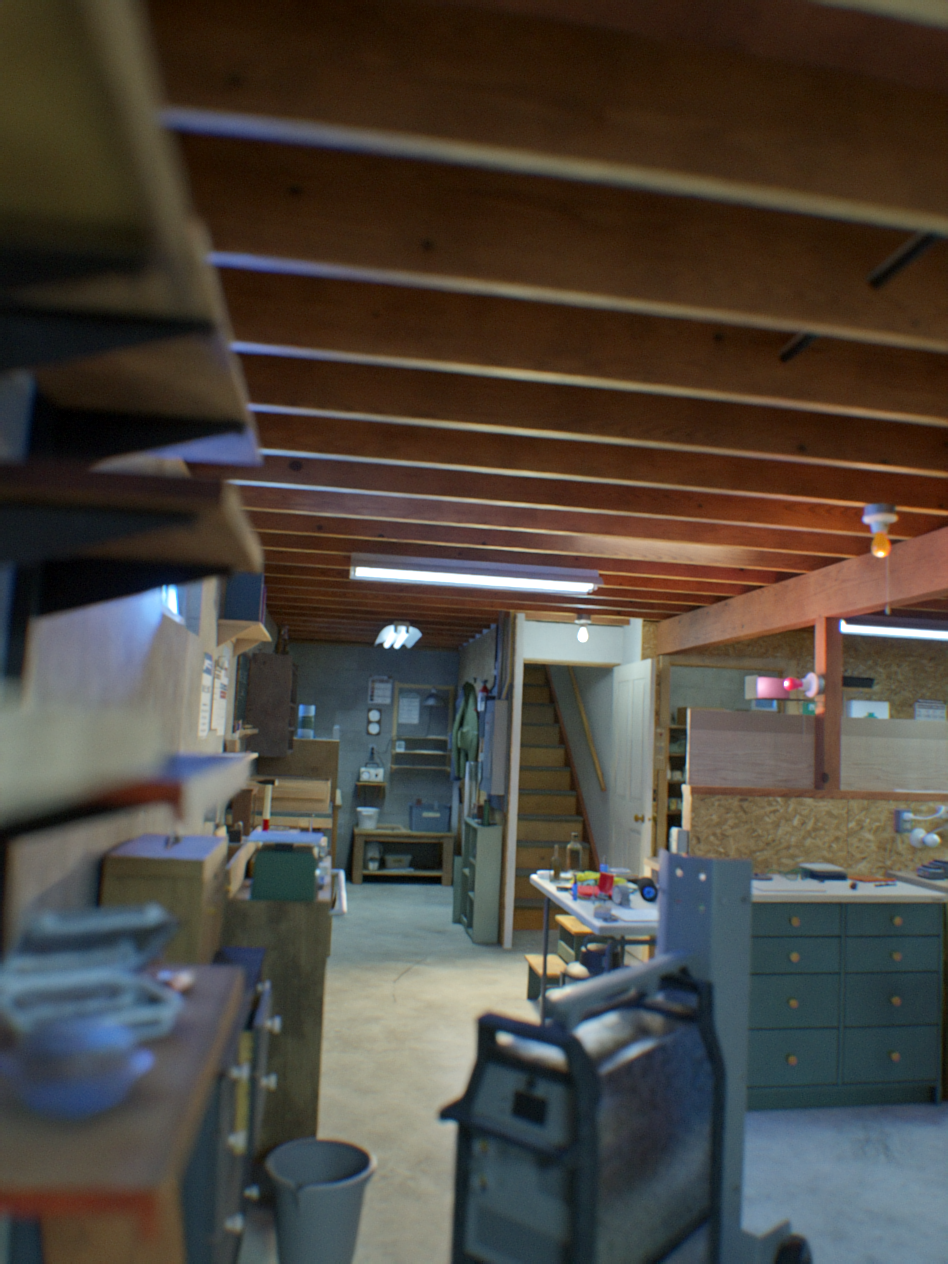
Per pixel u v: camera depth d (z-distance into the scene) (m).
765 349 2.267
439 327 2.142
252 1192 2.353
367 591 5.725
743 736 4.277
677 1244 1.962
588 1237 1.654
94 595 1.526
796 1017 3.568
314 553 4.886
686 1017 2.156
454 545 4.210
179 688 3.200
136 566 1.541
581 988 1.960
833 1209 2.765
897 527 3.629
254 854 3.699
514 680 6.377
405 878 8.956
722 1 1.315
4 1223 1.593
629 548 4.303
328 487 3.294
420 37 1.333
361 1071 3.799
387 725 9.158
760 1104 3.552
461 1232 1.829
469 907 6.604
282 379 2.484
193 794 0.993
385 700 9.178
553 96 1.357
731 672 9.771
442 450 2.953
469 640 8.672
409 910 7.349
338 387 2.506
